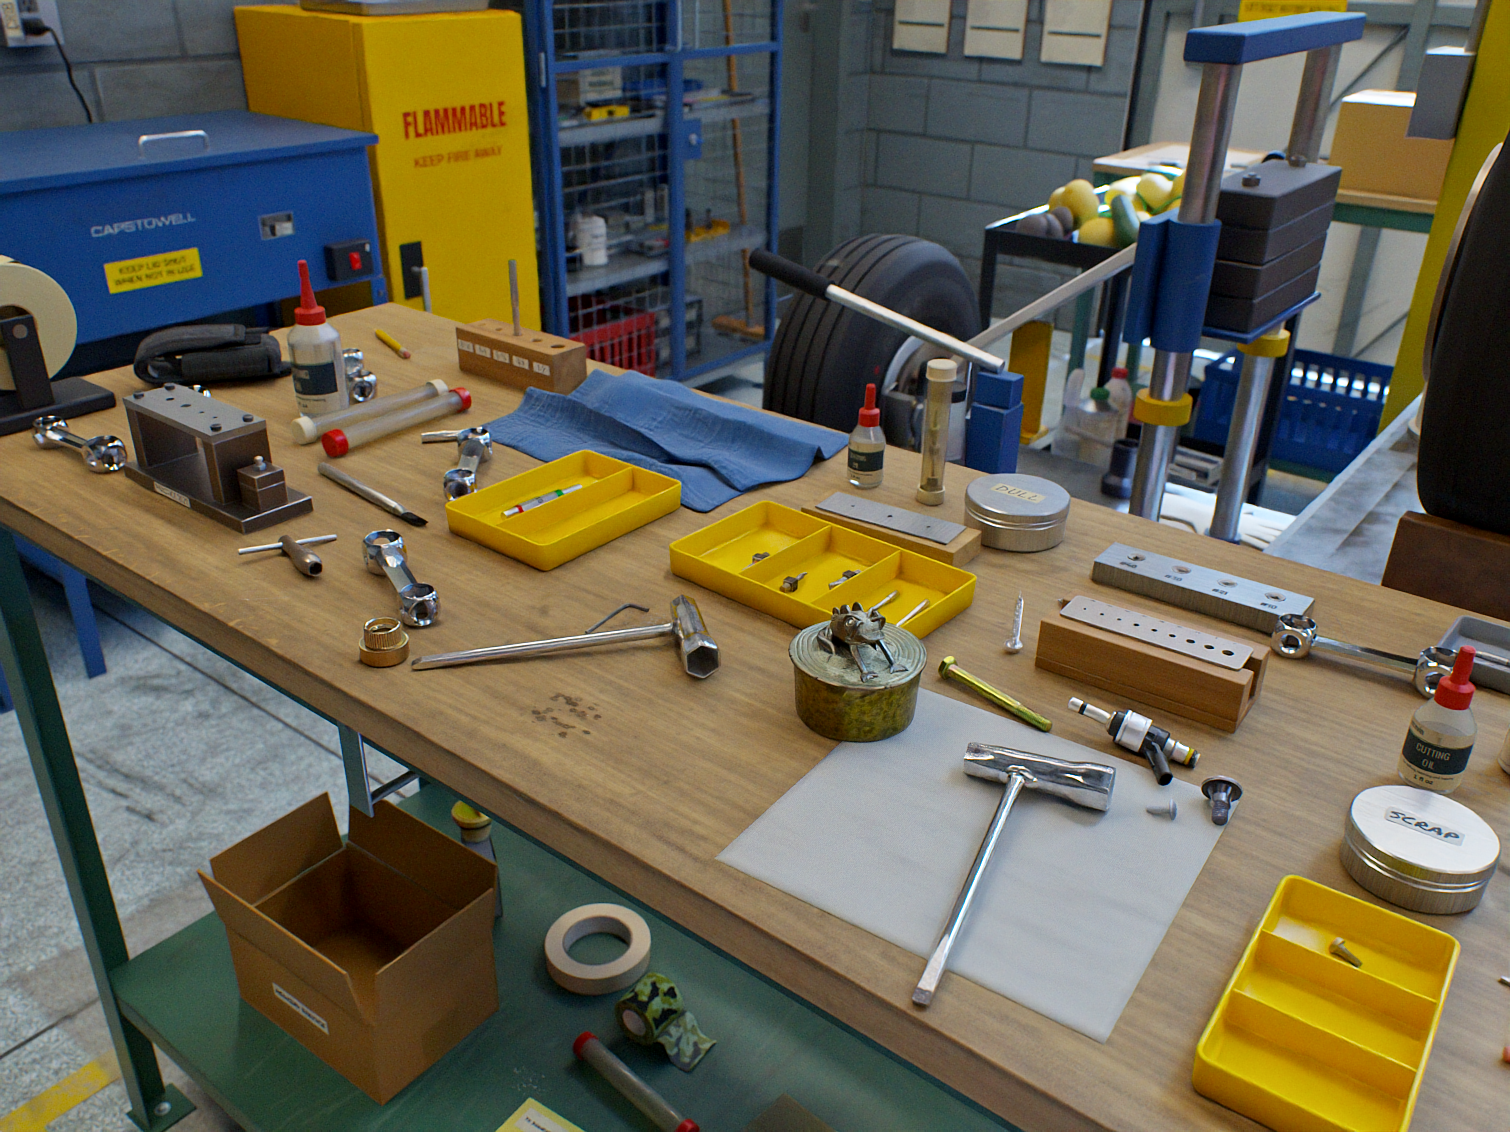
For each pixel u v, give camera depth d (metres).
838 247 1.810
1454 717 0.751
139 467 1.021
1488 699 0.770
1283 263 1.454
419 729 0.722
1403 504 1.226
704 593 0.873
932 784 0.683
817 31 4.483
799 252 4.817
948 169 4.579
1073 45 4.131
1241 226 1.396
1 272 1.084
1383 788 0.641
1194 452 2.801
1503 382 0.862
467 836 1.530
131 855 1.946
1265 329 1.459
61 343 1.139
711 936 0.614
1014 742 0.719
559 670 0.781
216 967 1.447
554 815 0.664
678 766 0.694
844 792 0.675
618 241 3.445
